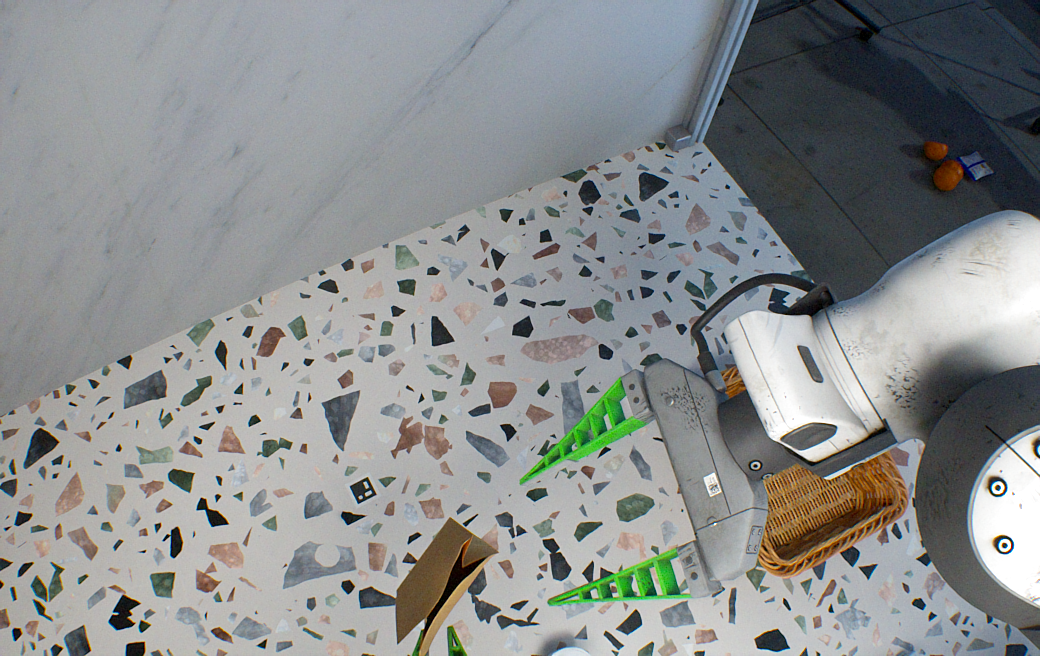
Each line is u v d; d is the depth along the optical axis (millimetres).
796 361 302
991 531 195
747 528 350
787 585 931
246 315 1078
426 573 505
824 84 2490
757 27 2625
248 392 1017
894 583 936
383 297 1110
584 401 1050
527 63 943
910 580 939
